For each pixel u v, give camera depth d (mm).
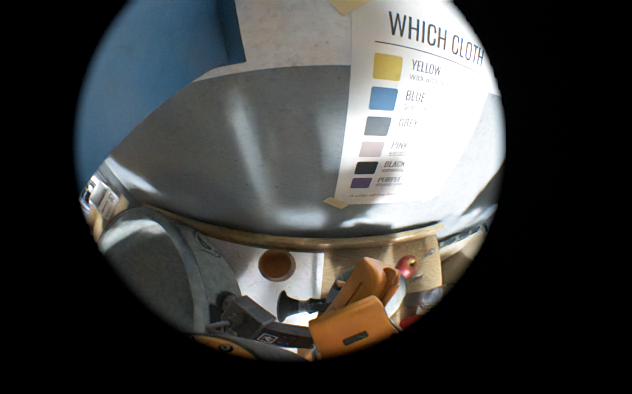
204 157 251
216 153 240
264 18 120
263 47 139
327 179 246
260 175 259
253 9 115
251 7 113
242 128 204
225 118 197
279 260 377
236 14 116
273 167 243
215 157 247
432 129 162
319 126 189
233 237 420
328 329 75
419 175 217
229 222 423
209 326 65
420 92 138
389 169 216
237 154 235
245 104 181
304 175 246
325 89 159
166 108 196
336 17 113
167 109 197
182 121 208
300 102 172
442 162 193
